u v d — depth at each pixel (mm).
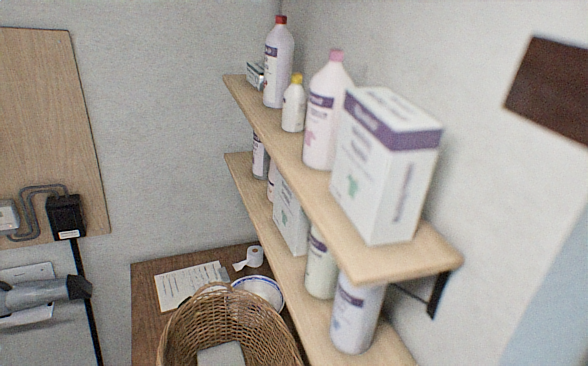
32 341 1896
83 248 1739
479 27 664
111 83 1442
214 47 1494
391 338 979
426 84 790
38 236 1603
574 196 553
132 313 1611
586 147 528
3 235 1579
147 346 1498
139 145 1588
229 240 1989
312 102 898
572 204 557
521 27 597
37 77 1348
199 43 1470
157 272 1797
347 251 729
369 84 981
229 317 1483
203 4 1412
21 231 1594
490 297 705
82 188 1583
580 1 525
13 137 1416
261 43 1545
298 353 1264
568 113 542
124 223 1742
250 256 1840
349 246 741
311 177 938
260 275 1827
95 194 1613
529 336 699
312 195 874
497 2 630
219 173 1773
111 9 1334
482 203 694
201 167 1728
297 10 1348
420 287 884
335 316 910
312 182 919
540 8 570
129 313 2007
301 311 1020
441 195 785
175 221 1824
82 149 1507
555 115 558
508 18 615
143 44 1413
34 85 1357
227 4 1437
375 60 946
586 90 521
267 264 1889
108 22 1349
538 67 573
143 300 1666
